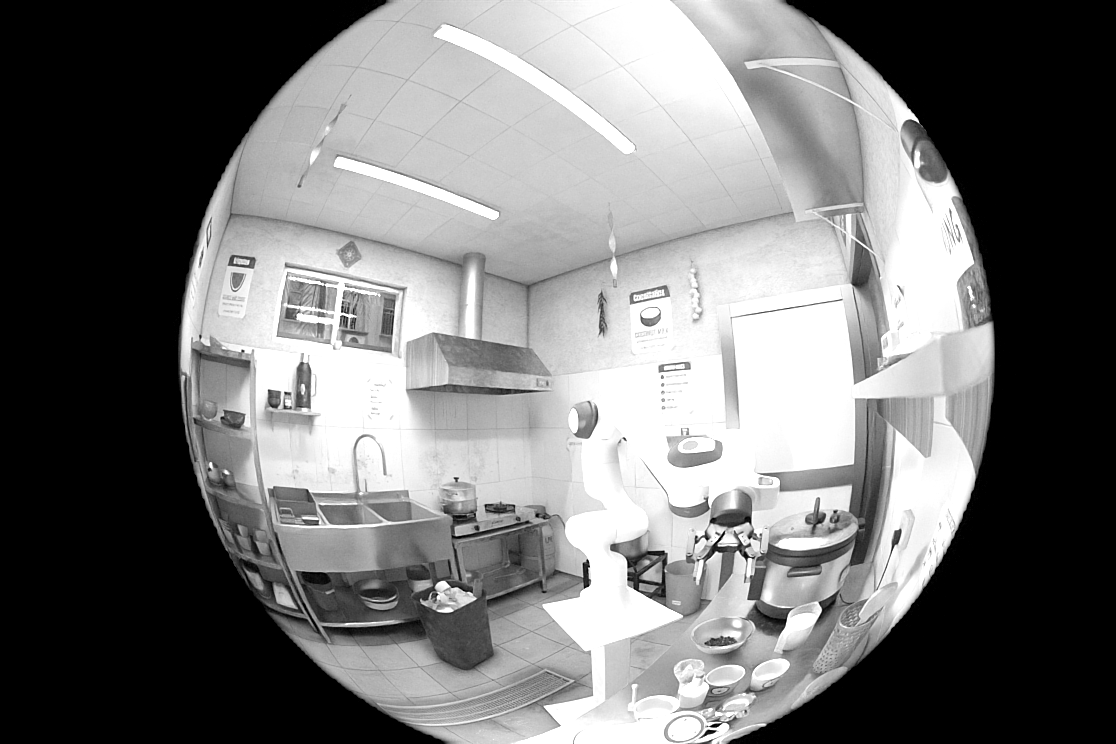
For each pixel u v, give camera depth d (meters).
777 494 0.541
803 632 0.463
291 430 1.615
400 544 1.582
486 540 2.124
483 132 1.399
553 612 0.980
